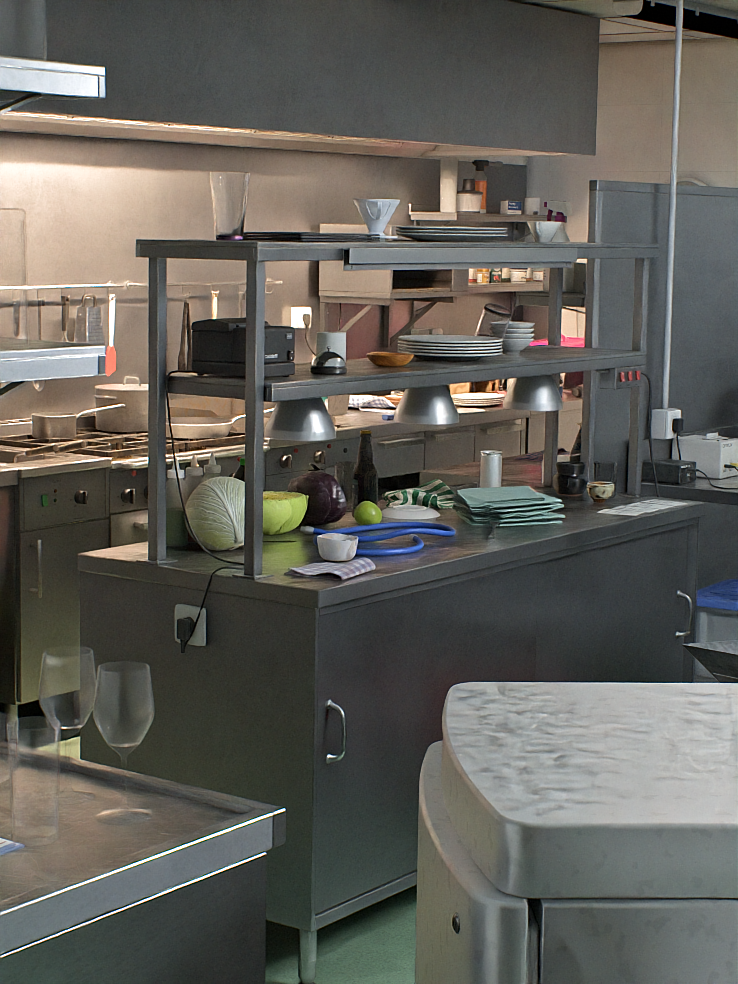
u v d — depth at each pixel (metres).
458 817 2.518
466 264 4.764
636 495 5.612
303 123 6.565
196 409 7.191
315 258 4.286
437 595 4.516
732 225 6.422
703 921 2.298
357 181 8.498
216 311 7.721
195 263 7.694
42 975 2.235
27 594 6.118
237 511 4.524
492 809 2.347
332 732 4.232
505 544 4.751
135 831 2.501
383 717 4.384
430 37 7.113
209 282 7.699
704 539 6.469
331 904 4.288
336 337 4.747
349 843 4.322
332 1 6.630
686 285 6.198
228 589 4.260
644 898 2.313
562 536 4.919
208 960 2.477
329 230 8.236
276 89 6.434
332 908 4.291
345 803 4.296
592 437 5.799
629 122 9.257
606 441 5.872
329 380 4.367
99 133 6.979
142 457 6.498
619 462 5.949
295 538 4.787
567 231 9.511
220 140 7.499
